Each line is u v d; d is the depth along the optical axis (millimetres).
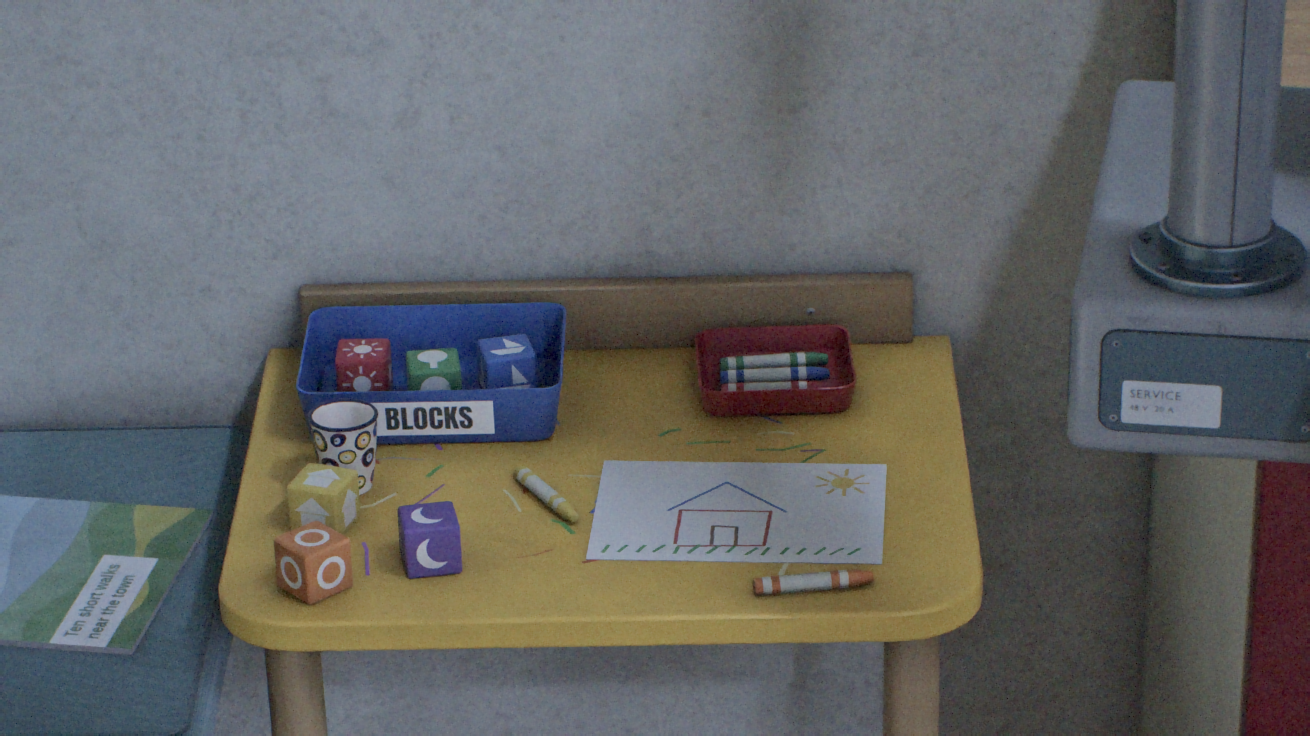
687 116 2876
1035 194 2904
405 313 2922
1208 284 1884
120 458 2939
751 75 2858
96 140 2893
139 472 2918
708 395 2836
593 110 2874
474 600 2620
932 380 2893
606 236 2928
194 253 2941
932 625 2598
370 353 2862
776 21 2835
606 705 3148
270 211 2922
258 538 2706
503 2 2831
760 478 2761
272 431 2851
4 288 2959
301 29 2844
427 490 2762
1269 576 2468
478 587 2635
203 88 2870
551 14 2835
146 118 2883
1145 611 3086
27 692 2637
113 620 2711
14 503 2870
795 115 2874
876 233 2923
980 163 2892
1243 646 2518
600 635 2601
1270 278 1888
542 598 2619
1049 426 3007
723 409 2842
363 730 3164
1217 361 1893
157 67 2862
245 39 2849
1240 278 1885
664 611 2599
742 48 2847
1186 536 2810
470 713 3154
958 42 2841
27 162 2904
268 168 2903
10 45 2855
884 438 2812
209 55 2856
